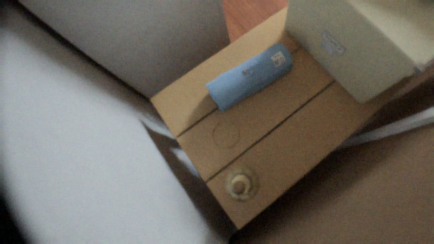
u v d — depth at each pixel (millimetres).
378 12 427
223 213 803
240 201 561
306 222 430
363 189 374
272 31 711
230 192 558
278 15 729
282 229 496
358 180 430
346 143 795
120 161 395
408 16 426
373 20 421
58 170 239
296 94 650
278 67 603
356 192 385
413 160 326
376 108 639
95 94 482
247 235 681
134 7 519
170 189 521
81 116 367
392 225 228
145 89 808
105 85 579
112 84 639
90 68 551
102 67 650
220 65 675
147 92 831
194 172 837
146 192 406
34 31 377
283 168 590
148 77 766
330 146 607
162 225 374
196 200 636
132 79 718
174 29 668
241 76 581
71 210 218
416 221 204
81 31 471
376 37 430
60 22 422
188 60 843
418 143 365
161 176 525
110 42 550
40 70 328
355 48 507
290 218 530
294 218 508
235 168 583
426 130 385
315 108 638
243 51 690
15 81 253
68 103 353
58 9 400
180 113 631
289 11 625
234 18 1263
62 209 207
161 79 826
